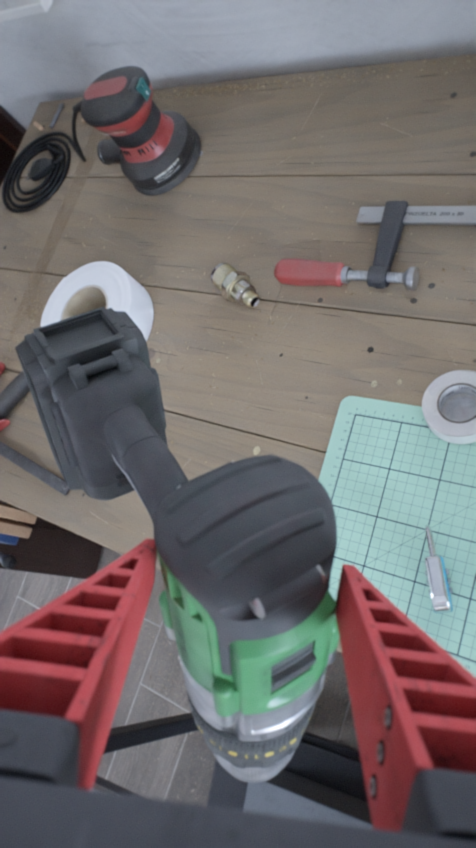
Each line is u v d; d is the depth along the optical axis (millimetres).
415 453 600
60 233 982
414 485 590
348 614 176
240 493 176
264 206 796
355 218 724
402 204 679
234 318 761
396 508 592
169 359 790
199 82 986
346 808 983
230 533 169
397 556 577
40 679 120
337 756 1082
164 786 1438
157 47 942
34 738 102
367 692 144
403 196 702
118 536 740
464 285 634
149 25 903
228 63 923
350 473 624
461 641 530
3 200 1078
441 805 99
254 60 898
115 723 1549
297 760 1111
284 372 703
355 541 600
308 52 849
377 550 587
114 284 804
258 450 686
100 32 954
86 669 133
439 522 569
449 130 701
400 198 703
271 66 898
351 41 806
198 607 172
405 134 728
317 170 774
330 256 723
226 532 169
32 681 120
